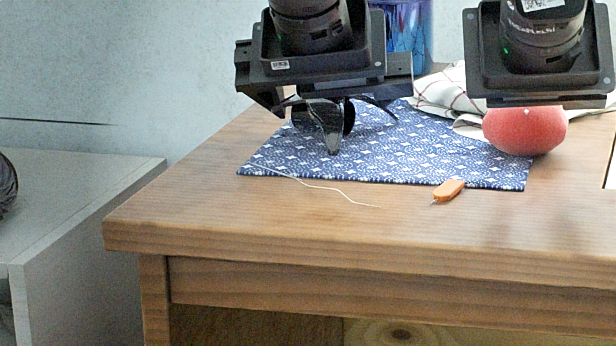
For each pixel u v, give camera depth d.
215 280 0.893
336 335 1.367
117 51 1.416
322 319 1.308
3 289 1.498
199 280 0.895
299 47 0.961
